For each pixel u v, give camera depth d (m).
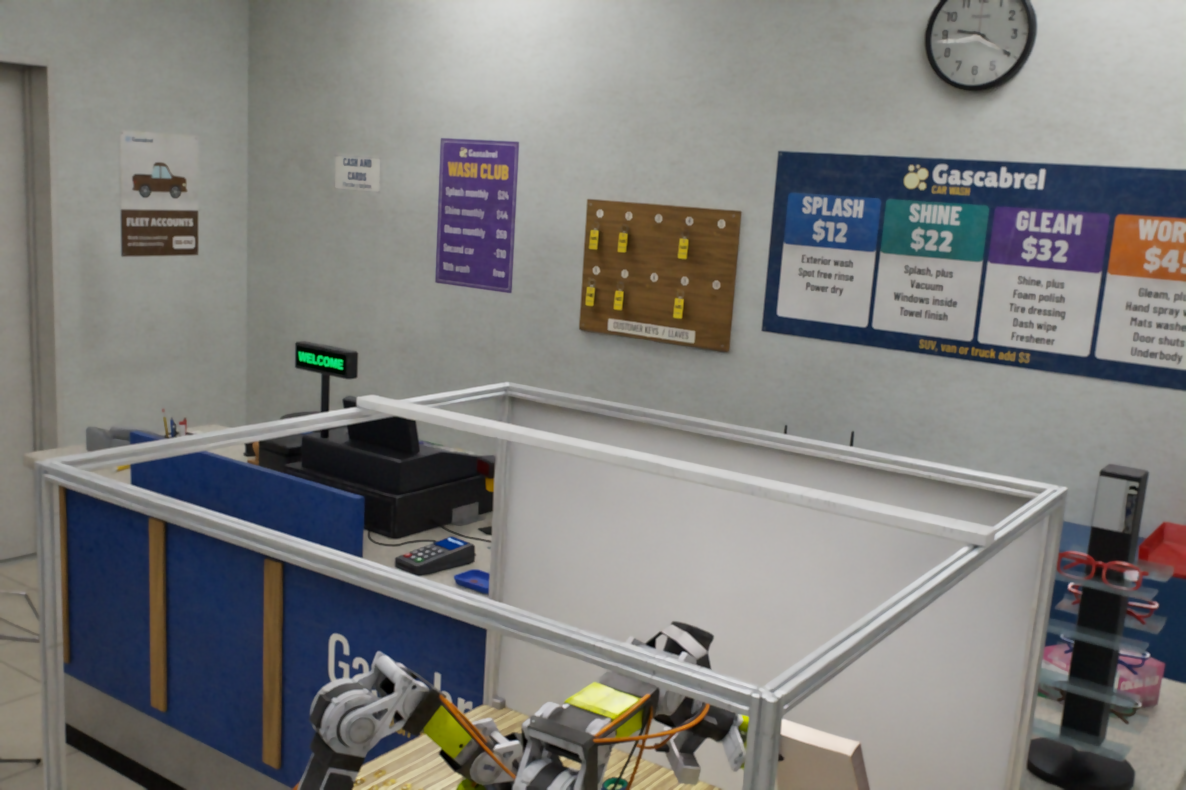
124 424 5.414
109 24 5.031
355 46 5.201
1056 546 1.662
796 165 4.063
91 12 4.958
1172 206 3.405
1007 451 3.770
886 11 3.817
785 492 1.483
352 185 5.317
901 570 1.812
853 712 1.888
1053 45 3.538
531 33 4.642
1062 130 3.554
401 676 1.442
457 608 1.092
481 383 5.023
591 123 4.532
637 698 1.345
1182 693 2.272
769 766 0.925
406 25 5.013
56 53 4.867
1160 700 2.233
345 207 5.364
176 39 5.297
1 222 4.962
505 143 4.783
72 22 4.899
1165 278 3.440
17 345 5.108
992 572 1.733
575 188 4.614
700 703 1.470
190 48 5.361
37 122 4.939
